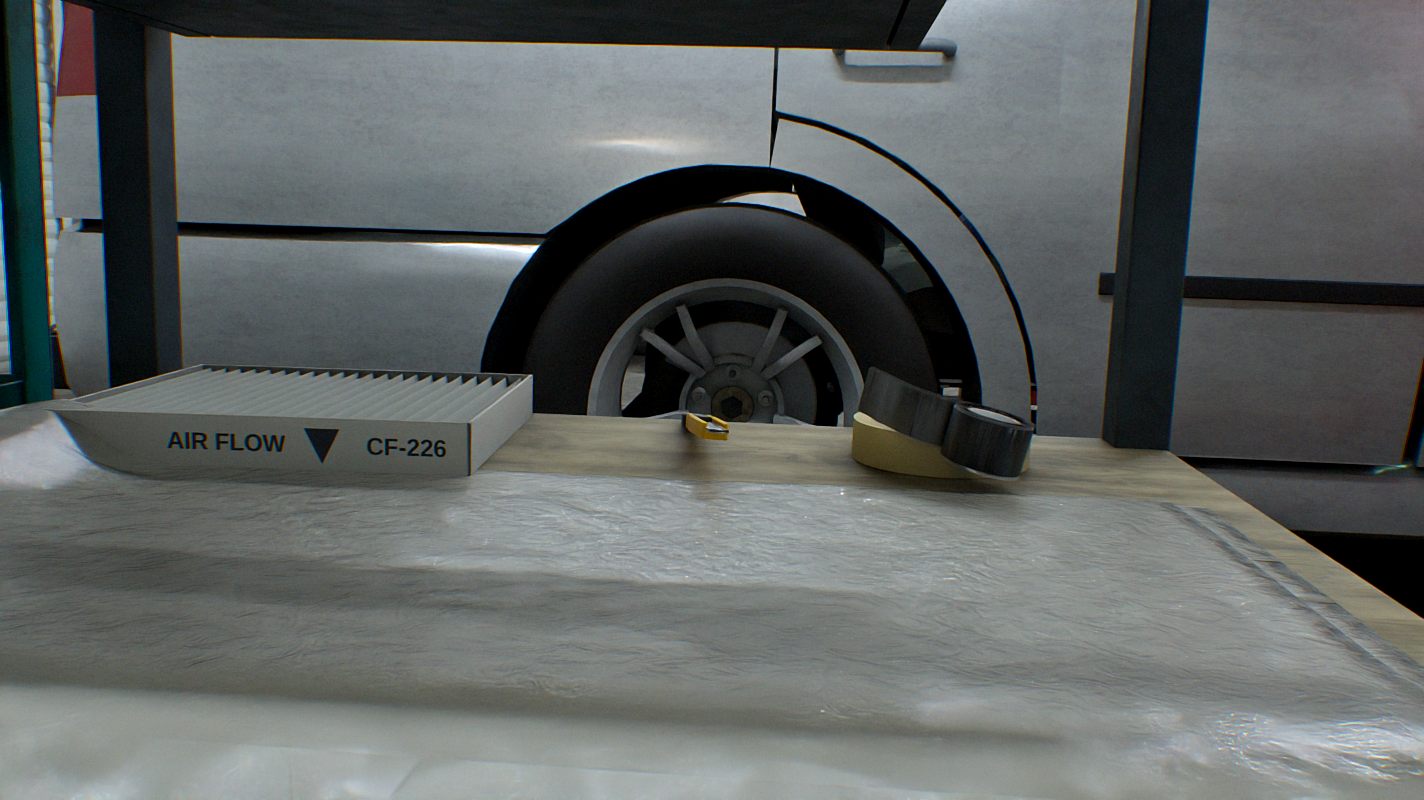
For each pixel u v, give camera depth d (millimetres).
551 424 775
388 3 633
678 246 1768
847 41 718
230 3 647
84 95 1893
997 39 1710
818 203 1988
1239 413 1735
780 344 1963
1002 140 1699
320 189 1808
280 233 1853
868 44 728
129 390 702
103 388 1943
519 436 730
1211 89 1678
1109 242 1696
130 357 799
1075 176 1692
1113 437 757
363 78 1800
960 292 1726
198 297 1857
